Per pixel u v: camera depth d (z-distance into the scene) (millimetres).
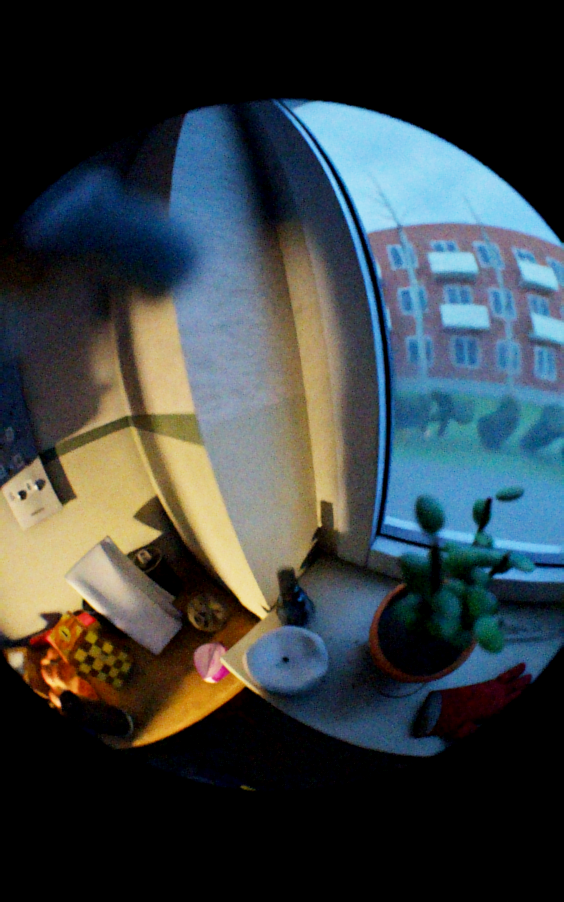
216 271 114
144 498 395
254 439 169
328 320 164
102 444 315
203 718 292
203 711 117
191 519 258
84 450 285
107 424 319
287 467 208
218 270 114
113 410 325
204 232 94
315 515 272
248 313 144
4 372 108
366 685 97
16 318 99
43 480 203
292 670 101
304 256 147
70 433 258
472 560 59
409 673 67
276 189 111
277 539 211
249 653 115
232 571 237
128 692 105
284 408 193
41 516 193
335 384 187
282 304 172
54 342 194
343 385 182
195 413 126
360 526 230
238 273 128
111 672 120
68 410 250
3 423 124
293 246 147
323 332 175
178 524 372
